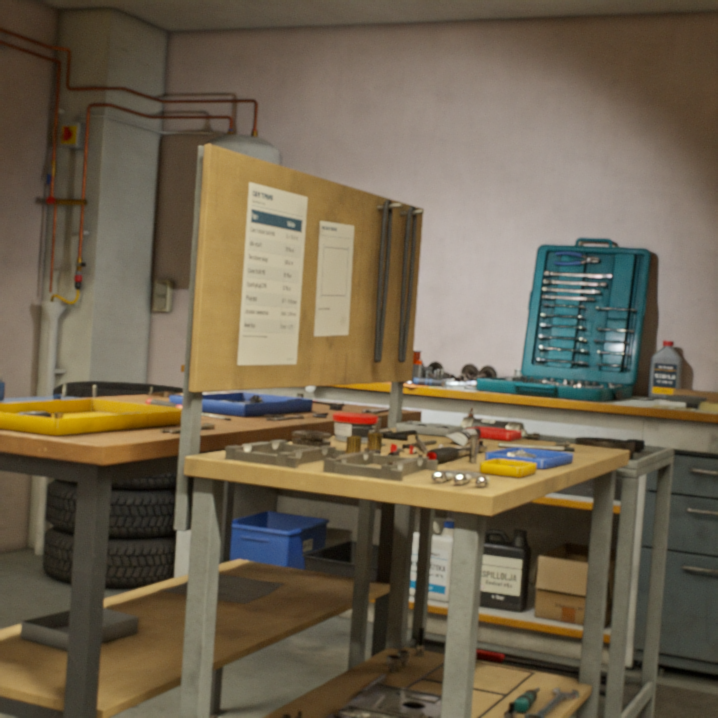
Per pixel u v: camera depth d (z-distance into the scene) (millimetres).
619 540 2593
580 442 2692
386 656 2628
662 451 2843
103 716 2069
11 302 5345
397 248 2593
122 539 4896
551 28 5027
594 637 2515
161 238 5800
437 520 5182
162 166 5795
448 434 2535
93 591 2032
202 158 1916
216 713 3458
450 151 5209
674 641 4132
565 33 5004
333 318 2336
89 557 2026
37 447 2031
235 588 3033
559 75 5015
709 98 4773
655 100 4858
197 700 1922
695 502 4101
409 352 2700
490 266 5139
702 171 4786
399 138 5303
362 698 2172
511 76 5098
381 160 5338
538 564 4407
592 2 4755
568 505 4279
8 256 5304
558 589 4365
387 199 2471
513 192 5097
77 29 5442
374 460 1981
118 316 5592
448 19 5175
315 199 2229
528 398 4287
